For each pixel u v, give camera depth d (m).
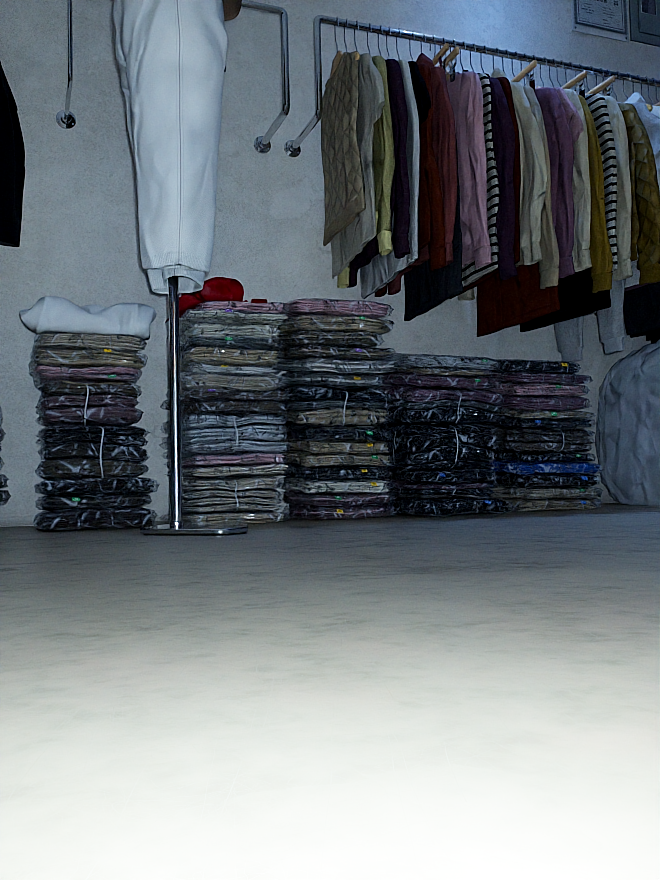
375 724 0.376
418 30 3.078
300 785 0.302
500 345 3.128
